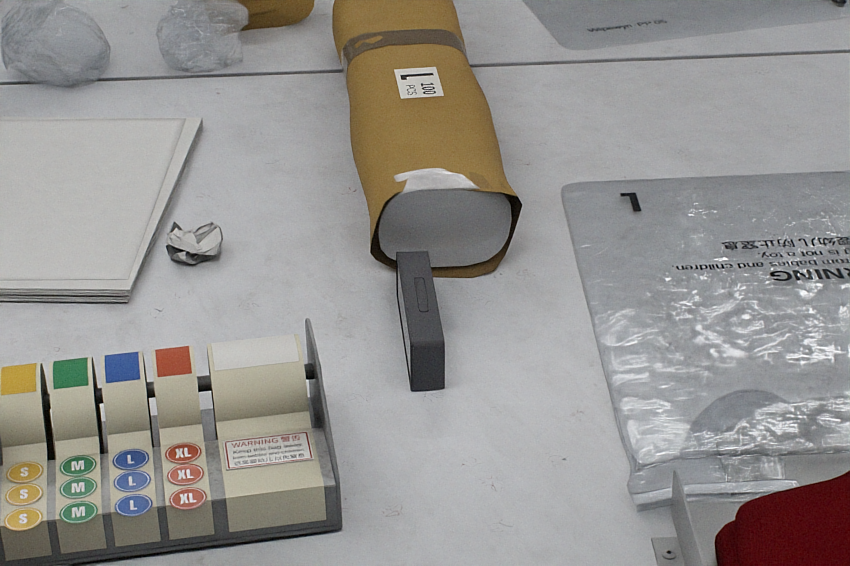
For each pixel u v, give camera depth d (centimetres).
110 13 211.9
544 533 123.5
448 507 126.4
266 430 127.6
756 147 175.7
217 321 149.5
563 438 133.3
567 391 138.8
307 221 164.6
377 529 124.4
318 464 123.9
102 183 169.5
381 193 153.0
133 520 120.5
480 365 142.4
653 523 124.2
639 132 179.4
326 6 212.1
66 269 155.1
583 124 181.4
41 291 152.4
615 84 189.9
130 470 123.8
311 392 135.5
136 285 155.1
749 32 201.5
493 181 152.8
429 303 142.4
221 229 163.7
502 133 180.1
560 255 157.8
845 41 198.4
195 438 126.9
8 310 152.0
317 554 122.2
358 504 126.9
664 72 192.3
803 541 113.8
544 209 165.5
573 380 140.2
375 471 130.3
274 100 188.6
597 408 136.7
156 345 146.4
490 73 193.4
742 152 174.8
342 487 128.7
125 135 178.7
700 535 121.1
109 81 194.2
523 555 121.5
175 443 126.6
